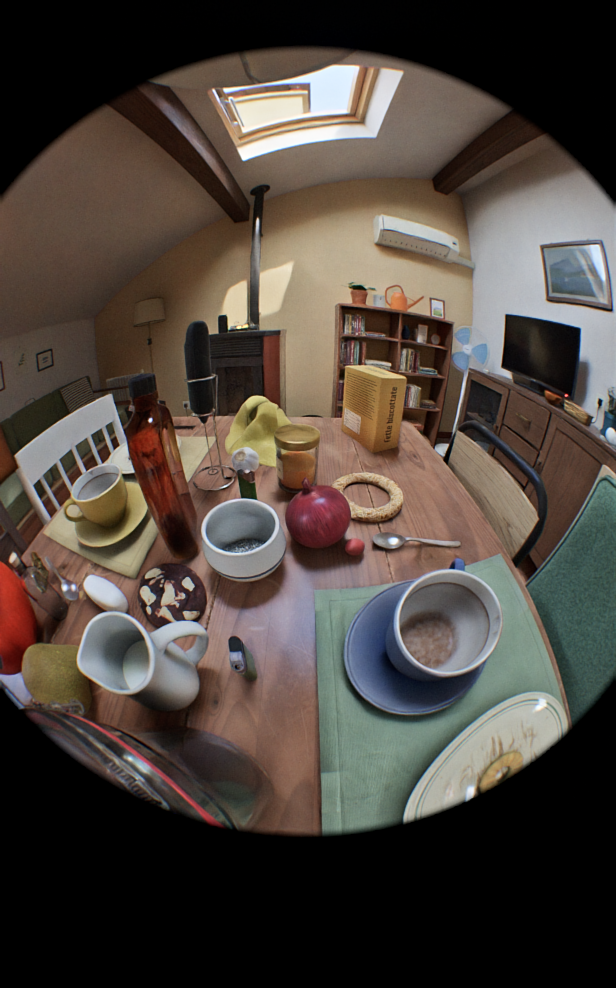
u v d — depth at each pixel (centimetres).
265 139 57.9
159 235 120.4
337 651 15.8
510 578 18.7
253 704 10.5
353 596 21.6
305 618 19.7
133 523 26.2
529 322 88.5
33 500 22.6
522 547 24.5
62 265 61.9
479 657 8.1
